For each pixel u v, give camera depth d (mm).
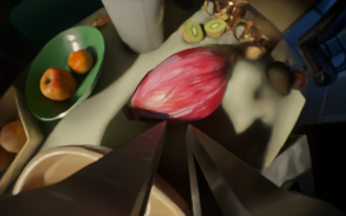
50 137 200
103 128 220
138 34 199
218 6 231
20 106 157
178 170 214
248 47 233
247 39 223
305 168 345
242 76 270
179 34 284
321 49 717
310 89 1221
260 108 256
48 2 227
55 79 161
